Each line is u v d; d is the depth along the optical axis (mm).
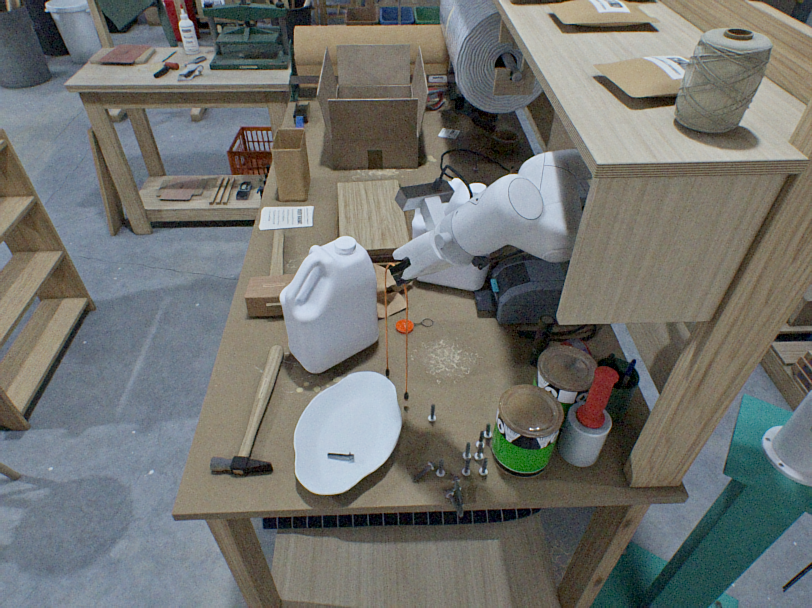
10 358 2298
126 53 2759
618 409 1059
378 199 1580
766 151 566
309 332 1075
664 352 988
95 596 1698
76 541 1822
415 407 1113
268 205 1666
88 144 3893
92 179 3539
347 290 1072
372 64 2040
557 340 1245
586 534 1300
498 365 1196
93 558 1782
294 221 1599
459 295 1365
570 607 1434
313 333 1078
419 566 1586
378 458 999
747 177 580
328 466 1003
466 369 1188
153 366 2379
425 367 1191
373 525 1643
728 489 1227
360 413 1090
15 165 2122
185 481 992
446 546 1628
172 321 2583
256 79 2569
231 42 2593
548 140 1648
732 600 1682
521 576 1567
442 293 1370
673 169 557
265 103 2625
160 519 1876
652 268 659
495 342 1247
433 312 1320
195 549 1801
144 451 2070
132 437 2115
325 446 1034
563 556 1787
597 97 669
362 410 1095
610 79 675
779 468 1028
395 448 1043
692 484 1976
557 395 1001
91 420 2173
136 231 3081
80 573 1748
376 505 959
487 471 998
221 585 1720
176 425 2155
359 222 1494
